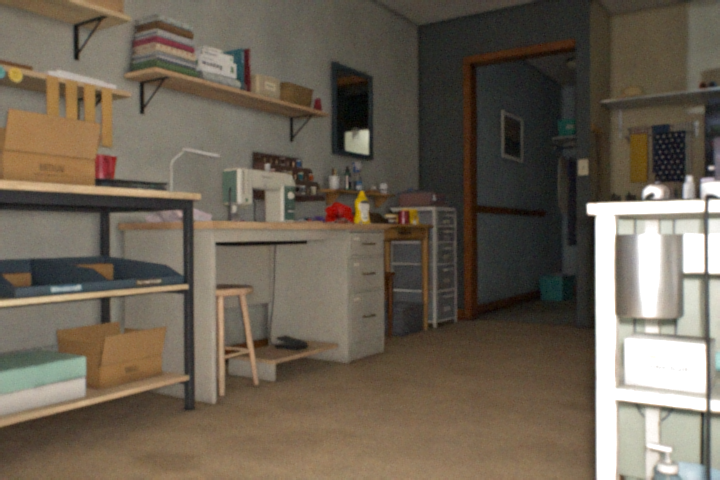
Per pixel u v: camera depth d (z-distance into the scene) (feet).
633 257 3.035
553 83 24.157
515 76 20.687
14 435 7.351
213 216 11.302
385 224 12.261
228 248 11.402
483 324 16.138
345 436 7.244
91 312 9.297
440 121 17.370
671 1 15.969
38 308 8.633
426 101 17.597
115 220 9.636
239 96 11.082
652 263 2.989
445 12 16.666
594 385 9.601
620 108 16.722
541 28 15.847
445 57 17.274
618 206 3.369
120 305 9.706
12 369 6.601
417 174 17.663
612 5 16.225
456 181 17.127
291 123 13.080
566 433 7.305
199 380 8.788
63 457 6.610
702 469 4.432
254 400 8.846
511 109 20.373
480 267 18.243
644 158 15.963
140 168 10.014
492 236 19.008
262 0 12.383
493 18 16.525
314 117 13.105
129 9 9.850
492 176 19.017
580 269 15.379
